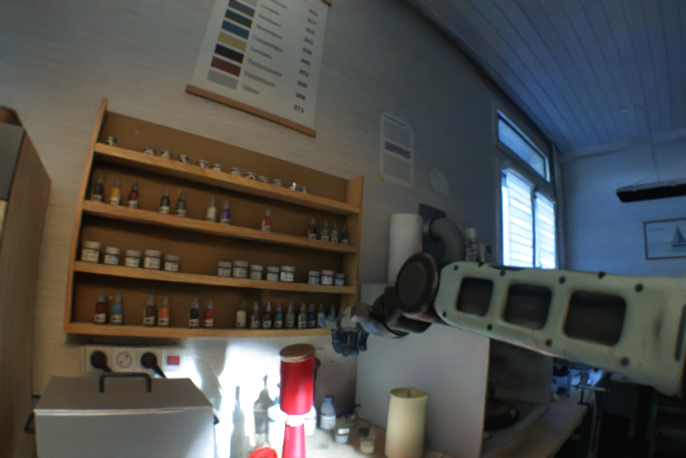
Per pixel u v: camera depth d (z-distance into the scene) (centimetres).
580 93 197.7
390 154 135.4
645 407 164.9
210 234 85.4
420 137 150.7
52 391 39.3
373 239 125.7
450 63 178.2
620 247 251.4
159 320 71.2
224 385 84.4
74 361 60.6
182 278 73.0
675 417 182.3
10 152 32.8
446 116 168.0
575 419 95.1
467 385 79.0
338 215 114.7
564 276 23.4
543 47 162.2
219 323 84.9
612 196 261.3
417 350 92.6
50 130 60.1
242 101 93.9
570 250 286.7
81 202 59.1
